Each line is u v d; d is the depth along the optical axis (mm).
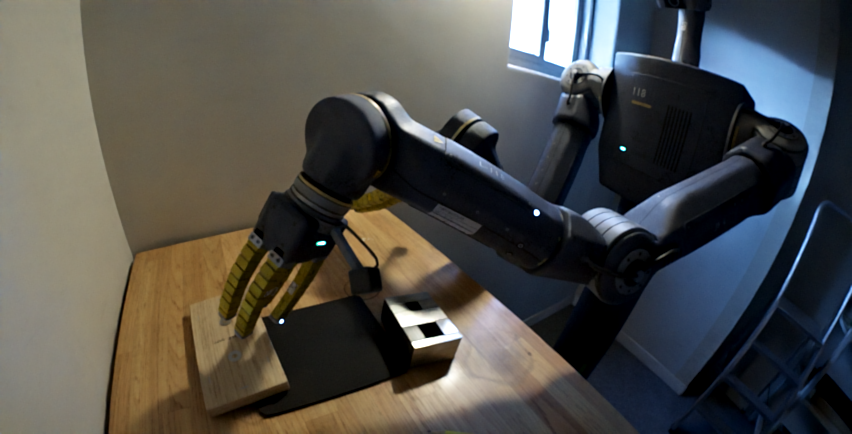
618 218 312
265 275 308
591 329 705
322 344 434
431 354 396
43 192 282
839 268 431
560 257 303
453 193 285
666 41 894
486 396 368
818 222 535
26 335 213
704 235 267
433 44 667
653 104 416
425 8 607
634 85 445
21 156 232
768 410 622
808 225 596
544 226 296
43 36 245
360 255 631
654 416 1135
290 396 363
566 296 1820
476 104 809
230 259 612
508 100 844
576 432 312
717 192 256
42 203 279
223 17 476
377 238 689
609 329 673
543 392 366
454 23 652
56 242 307
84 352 327
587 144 617
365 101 262
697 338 1107
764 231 716
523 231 296
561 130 625
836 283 452
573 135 605
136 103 493
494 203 288
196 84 527
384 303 456
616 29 858
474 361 415
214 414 332
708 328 1045
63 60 317
